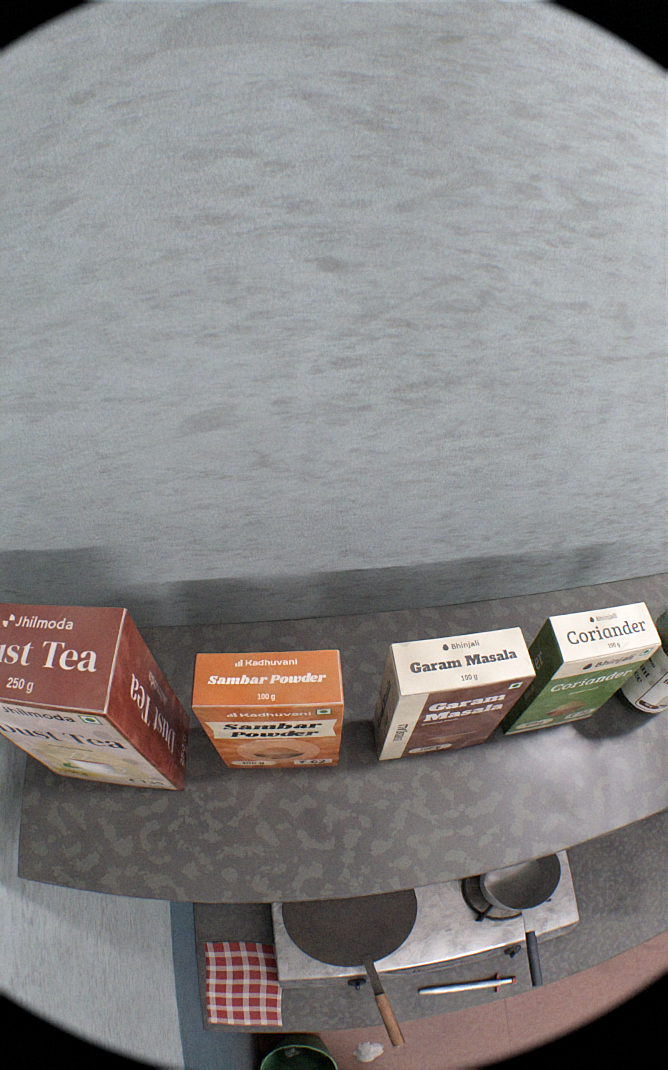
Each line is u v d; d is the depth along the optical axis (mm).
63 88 136
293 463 313
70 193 177
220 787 333
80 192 178
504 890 761
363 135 175
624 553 424
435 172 189
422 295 238
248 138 172
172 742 317
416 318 248
